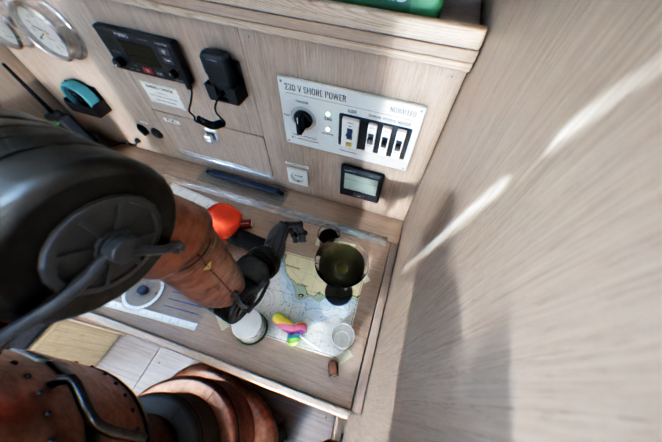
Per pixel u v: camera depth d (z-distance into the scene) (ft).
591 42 0.416
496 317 0.455
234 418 2.574
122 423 1.238
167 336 1.910
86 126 2.972
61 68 2.340
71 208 0.397
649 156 0.268
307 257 2.305
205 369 3.428
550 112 0.471
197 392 2.654
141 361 4.187
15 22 1.936
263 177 2.707
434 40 1.234
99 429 1.030
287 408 3.916
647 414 0.211
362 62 1.508
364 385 1.788
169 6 1.501
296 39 1.519
